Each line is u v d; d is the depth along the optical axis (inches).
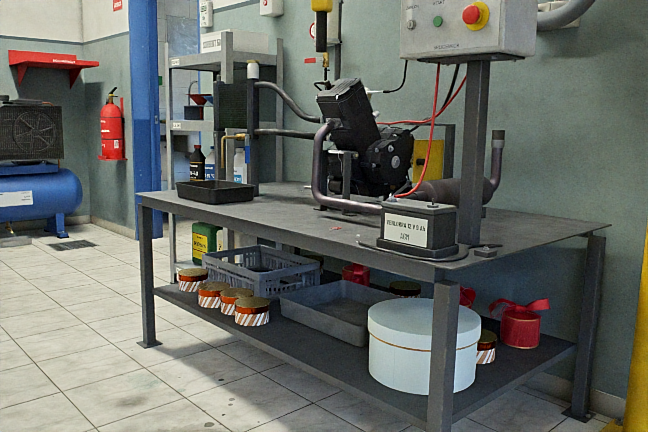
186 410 70.70
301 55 106.32
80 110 187.18
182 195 82.08
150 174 167.96
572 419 69.74
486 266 81.49
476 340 57.08
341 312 79.51
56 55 179.72
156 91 165.73
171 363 84.28
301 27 105.55
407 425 68.06
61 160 185.23
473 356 57.66
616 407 69.46
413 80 87.80
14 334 94.03
